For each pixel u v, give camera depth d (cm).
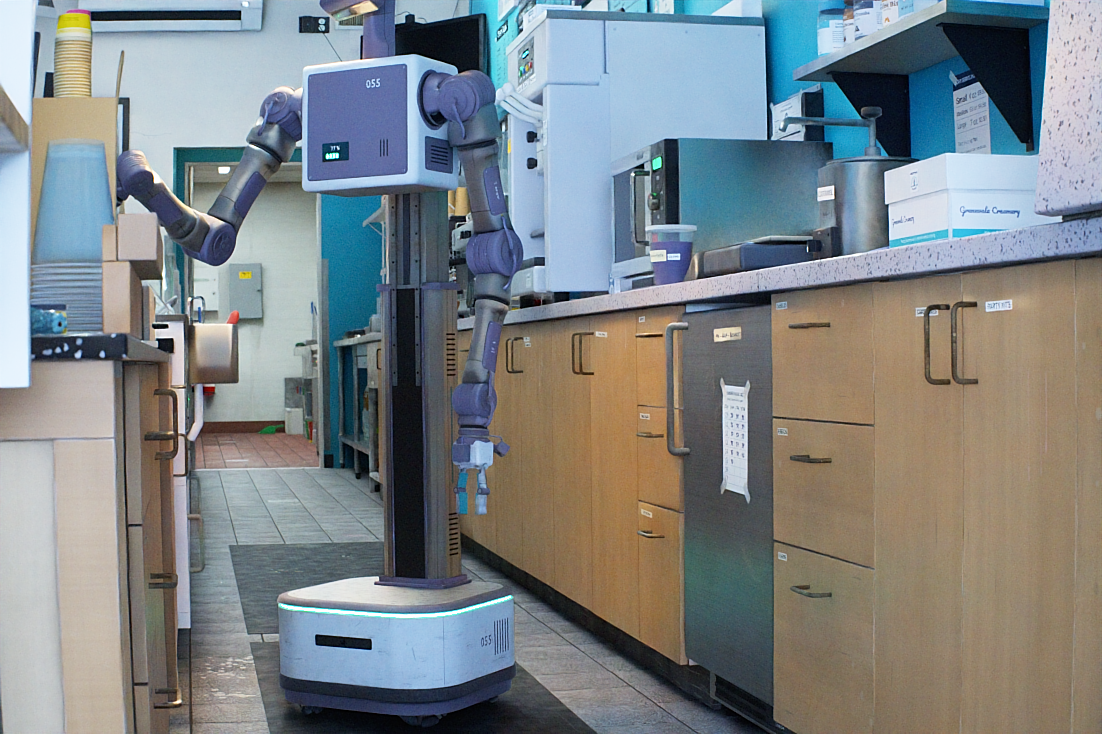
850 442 268.0
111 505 130.9
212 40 973.1
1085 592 194.5
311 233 1878.8
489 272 354.1
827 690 277.9
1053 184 191.1
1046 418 204.3
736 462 326.2
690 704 370.8
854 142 425.8
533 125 522.0
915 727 242.7
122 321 136.7
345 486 1044.2
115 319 136.6
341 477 1126.4
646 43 474.1
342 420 1220.7
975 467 224.0
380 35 359.6
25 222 118.7
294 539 730.3
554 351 484.1
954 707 229.8
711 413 341.6
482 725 350.2
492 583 376.2
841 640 271.9
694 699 376.2
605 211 471.7
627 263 433.0
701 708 366.2
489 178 351.2
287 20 982.5
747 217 403.0
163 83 967.0
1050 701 202.5
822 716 280.0
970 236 219.5
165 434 212.6
